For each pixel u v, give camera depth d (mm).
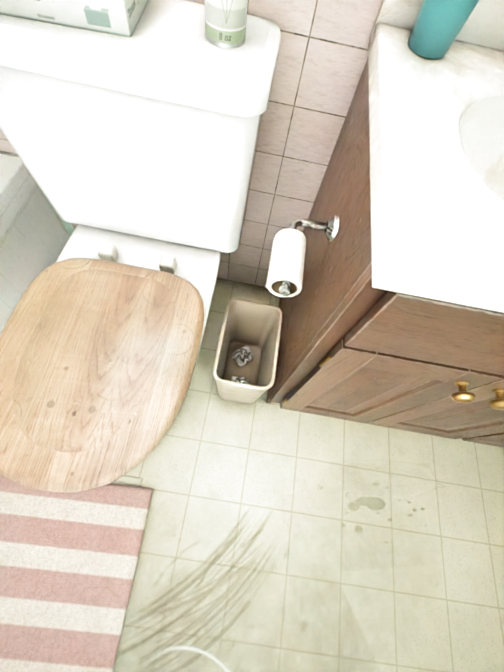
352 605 827
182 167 553
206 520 869
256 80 419
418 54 441
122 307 634
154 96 437
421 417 779
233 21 414
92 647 730
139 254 746
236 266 1118
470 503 965
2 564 774
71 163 583
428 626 827
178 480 902
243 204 631
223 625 781
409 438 1028
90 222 733
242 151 510
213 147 509
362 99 505
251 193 822
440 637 820
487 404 606
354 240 411
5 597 749
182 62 413
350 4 478
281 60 554
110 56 406
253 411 1007
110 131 511
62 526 819
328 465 965
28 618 739
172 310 643
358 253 386
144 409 557
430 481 979
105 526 829
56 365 572
